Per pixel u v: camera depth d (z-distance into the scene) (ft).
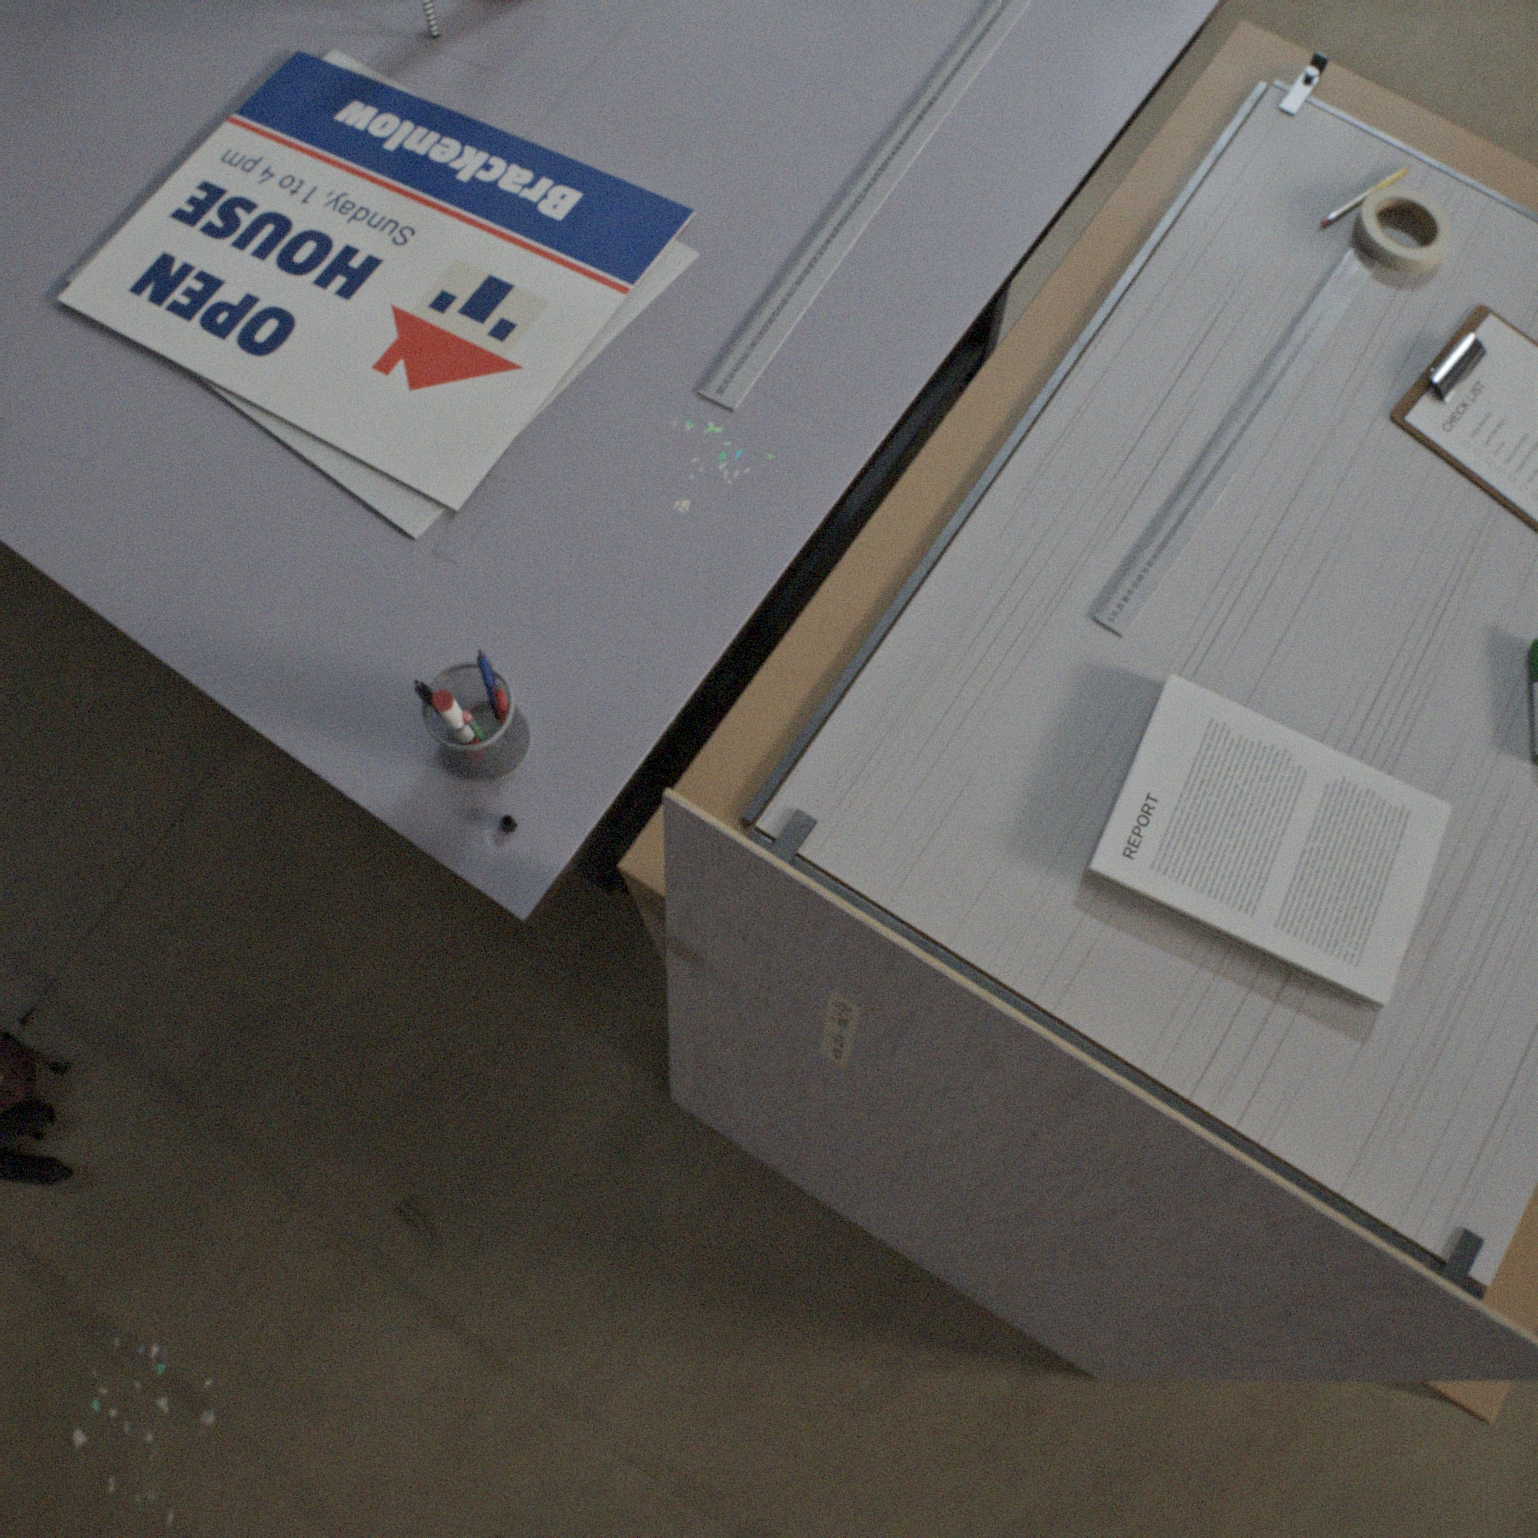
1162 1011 3.708
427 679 4.092
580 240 4.633
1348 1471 5.871
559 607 4.169
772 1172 6.410
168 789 7.099
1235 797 3.835
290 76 4.968
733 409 4.401
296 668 4.111
